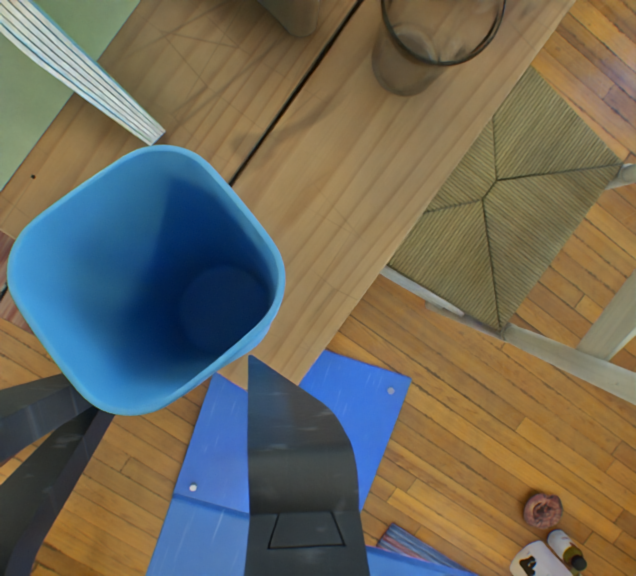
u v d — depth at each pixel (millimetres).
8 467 1087
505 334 681
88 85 208
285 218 343
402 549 1197
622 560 1274
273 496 68
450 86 343
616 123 1129
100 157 326
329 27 330
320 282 351
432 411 1171
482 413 1184
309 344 355
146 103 325
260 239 113
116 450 1106
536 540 1242
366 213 348
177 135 329
